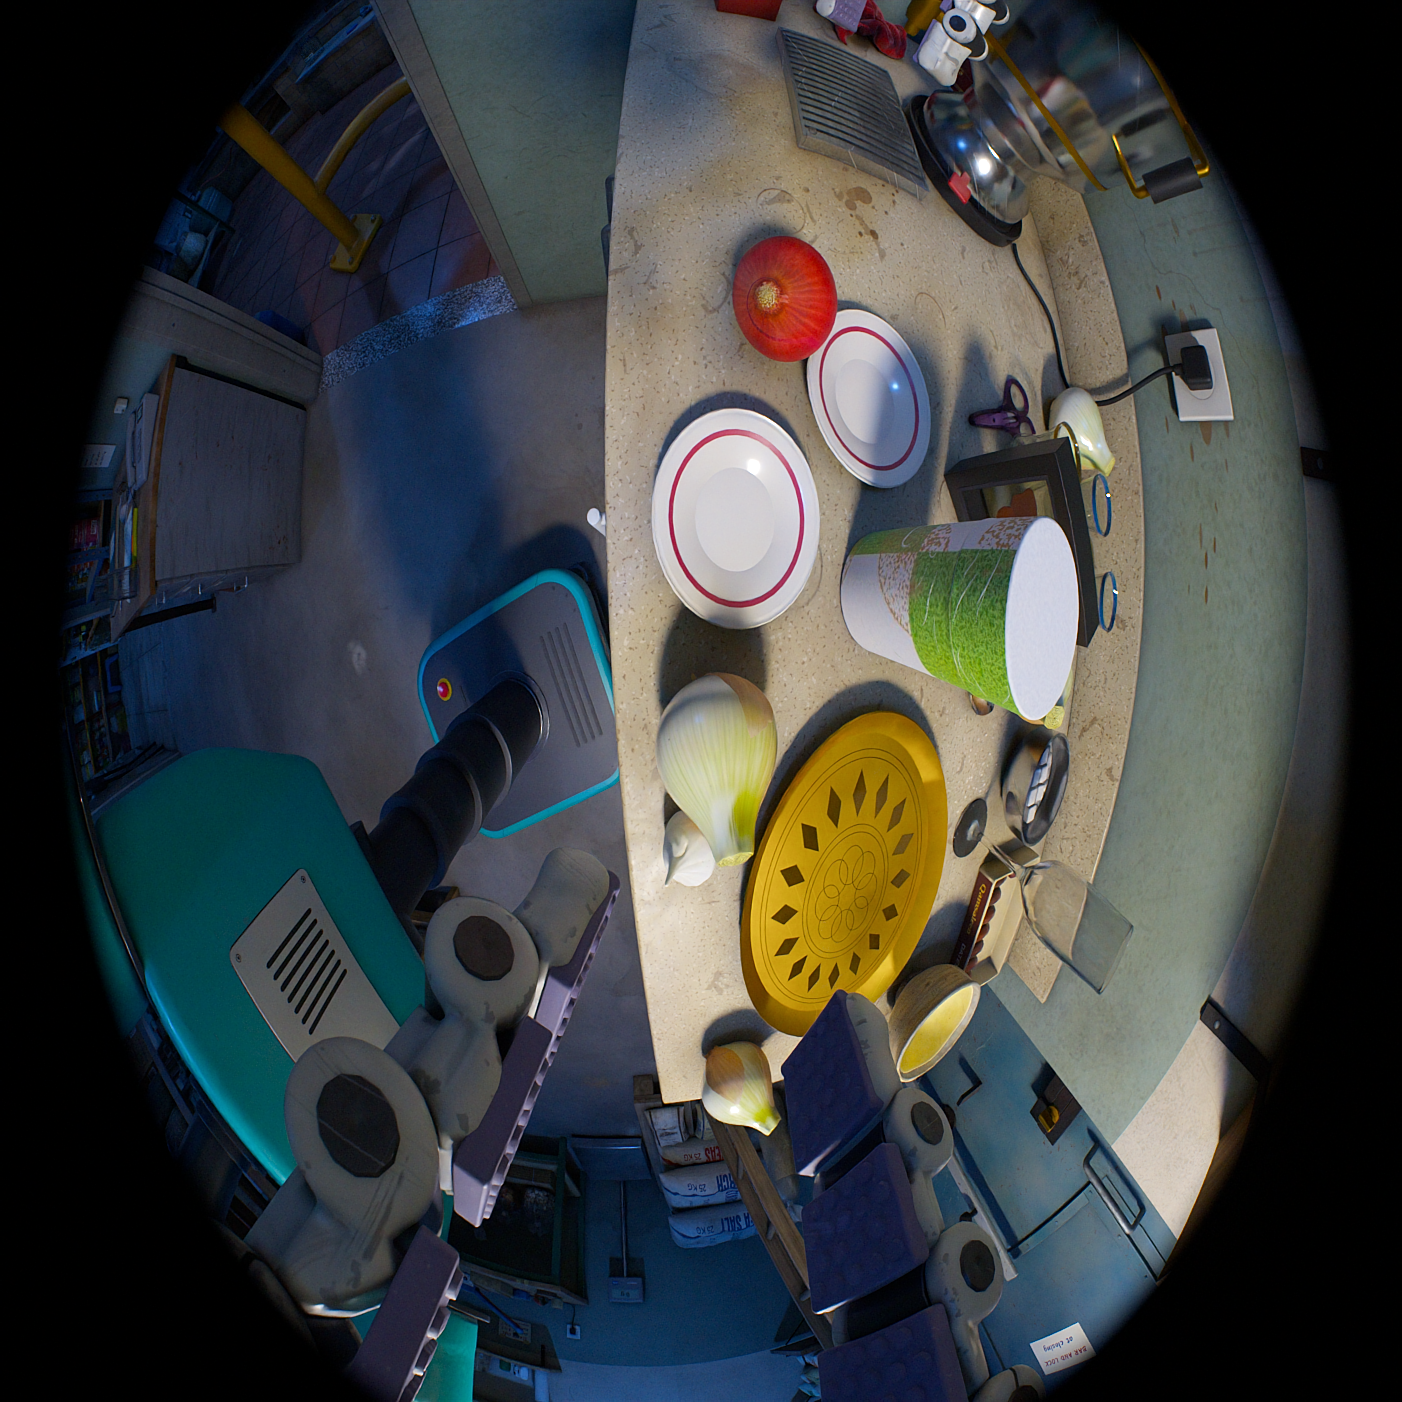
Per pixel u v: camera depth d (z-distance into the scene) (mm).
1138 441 200
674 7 131
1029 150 106
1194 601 156
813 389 227
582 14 156
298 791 182
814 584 269
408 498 940
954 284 241
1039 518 117
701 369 231
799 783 289
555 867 54
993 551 131
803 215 215
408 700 1046
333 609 932
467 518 995
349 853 218
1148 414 176
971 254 236
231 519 464
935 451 266
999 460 208
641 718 265
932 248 232
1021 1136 335
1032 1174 263
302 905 147
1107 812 282
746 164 200
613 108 353
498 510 1010
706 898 299
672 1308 882
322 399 771
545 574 846
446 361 882
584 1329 664
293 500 775
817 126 184
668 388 230
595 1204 1472
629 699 262
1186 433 126
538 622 859
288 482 730
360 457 868
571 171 478
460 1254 664
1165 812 194
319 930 155
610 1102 1508
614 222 199
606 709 920
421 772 459
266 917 109
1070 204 158
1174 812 180
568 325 942
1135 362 171
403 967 232
